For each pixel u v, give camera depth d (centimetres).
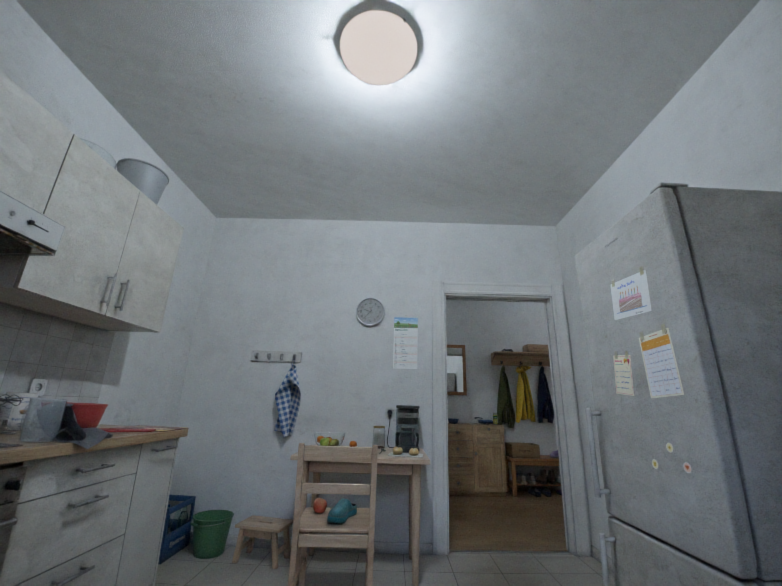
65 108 179.8
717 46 163.5
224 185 292.1
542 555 259.3
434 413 288.3
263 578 214.2
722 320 101.5
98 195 164.2
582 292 163.4
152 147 247.7
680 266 106.8
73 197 150.7
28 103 128.7
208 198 311.9
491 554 260.5
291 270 328.5
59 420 125.6
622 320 133.5
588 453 272.0
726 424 92.6
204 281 325.2
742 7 145.6
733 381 96.1
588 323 157.5
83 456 133.1
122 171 204.9
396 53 164.8
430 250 334.7
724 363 97.6
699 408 97.2
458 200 304.8
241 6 155.1
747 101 149.8
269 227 342.2
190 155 255.8
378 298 320.3
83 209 156.1
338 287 323.5
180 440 283.3
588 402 275.3
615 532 131.6
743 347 99.0
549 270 328.6
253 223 343.5
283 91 200.2
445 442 282.1
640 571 116.7
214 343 307.7
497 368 511.0
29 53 158.7
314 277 326.4
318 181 283.9
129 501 157.8
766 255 107.9
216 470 276.6
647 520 115.1
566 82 188.4
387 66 170.4
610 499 136.0
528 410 485.1
